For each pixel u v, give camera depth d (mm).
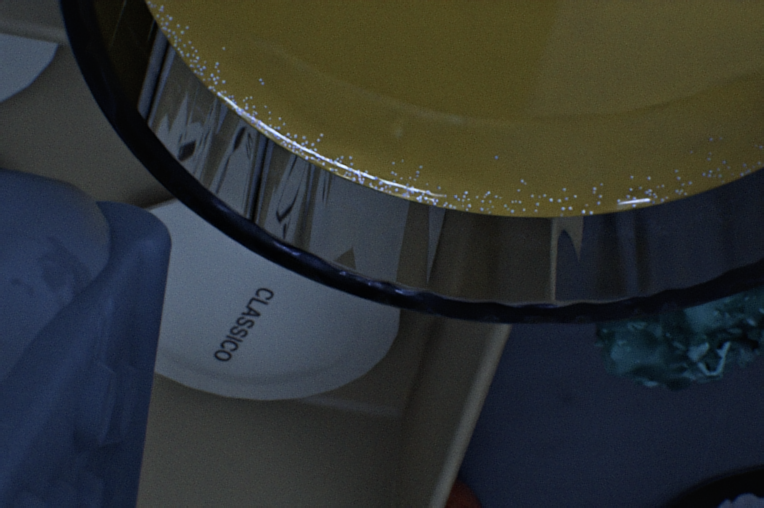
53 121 317
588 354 355
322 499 352
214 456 354
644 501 389
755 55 163
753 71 164
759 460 376
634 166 174
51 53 296
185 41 165
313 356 340
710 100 167
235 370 344
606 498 389
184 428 357
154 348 70
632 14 161
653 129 170
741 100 167
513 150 174
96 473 67
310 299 329
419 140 174
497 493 391
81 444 61
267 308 331
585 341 353
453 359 309
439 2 161
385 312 335
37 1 241
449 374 311
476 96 169
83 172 325
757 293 303
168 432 356
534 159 174
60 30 239
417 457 333
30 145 321
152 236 68
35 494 56
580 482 386
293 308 330
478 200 177
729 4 159
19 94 313
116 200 330
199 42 166
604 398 365
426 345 350
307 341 337
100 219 67
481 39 164
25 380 57
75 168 325
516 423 373
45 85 311
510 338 354
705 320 305
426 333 349
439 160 175
